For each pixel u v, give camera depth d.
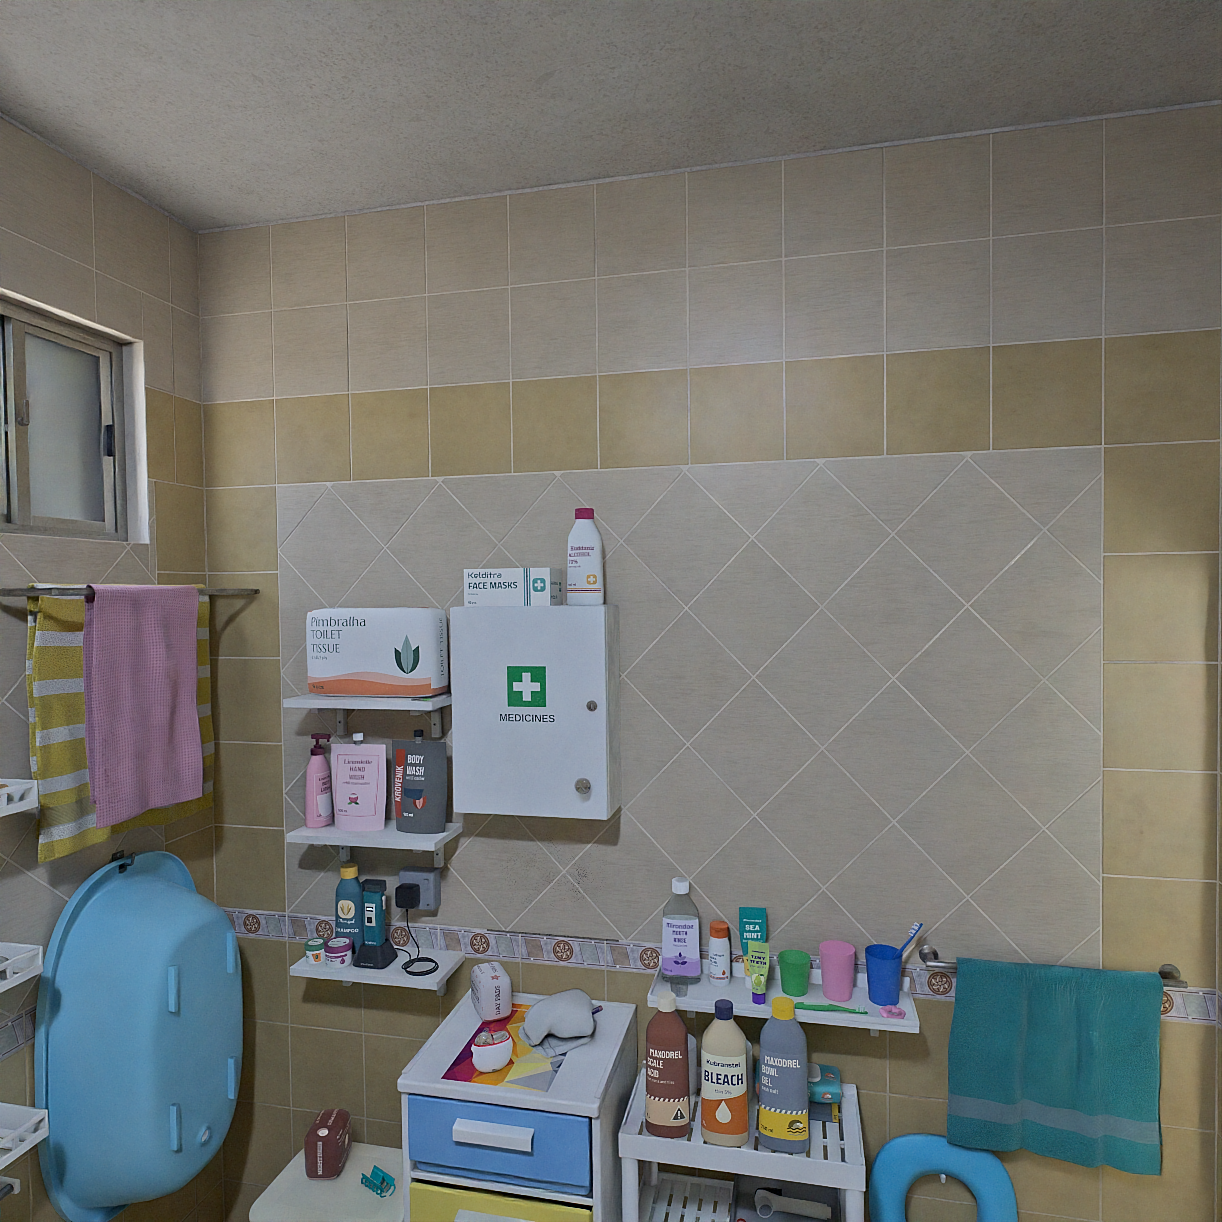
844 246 1.668
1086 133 1.565
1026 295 1.596
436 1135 1.530
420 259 1.871
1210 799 1.552
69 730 1.555
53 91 1.443
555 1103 1.472
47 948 1.575
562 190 1.793
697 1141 1.548
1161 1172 1.590
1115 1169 1.608
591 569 1.724
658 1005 1.574
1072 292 1.578
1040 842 1.620
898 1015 1.564
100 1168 1.591
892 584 1.667
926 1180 1.687
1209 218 1.524
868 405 1.667
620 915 1.814
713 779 1.759
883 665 1.676
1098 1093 1.552
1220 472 1.534
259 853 2.011
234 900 2.031
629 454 1.778
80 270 1.671
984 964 1.599
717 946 1.710
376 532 1.916
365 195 1.832
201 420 2.007
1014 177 1.595
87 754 1.515
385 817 1.933
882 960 1.612
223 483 2.003
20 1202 1.529
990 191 1.606
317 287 1.931
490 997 1.725
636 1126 1.577
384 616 1.798
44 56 1.350
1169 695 1.562
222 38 1.312
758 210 1.703
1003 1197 1.603
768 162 1.696
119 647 1.554
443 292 1.864
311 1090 1.999
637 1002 1.811
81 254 1.674
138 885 1.745
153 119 1.531
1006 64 1.403
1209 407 1.533
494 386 1.841
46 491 1.666
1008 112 1.545
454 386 1.862
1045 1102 1.578
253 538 1.989
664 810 1.785
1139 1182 1.599
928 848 1.667
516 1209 1.499
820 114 1.543
